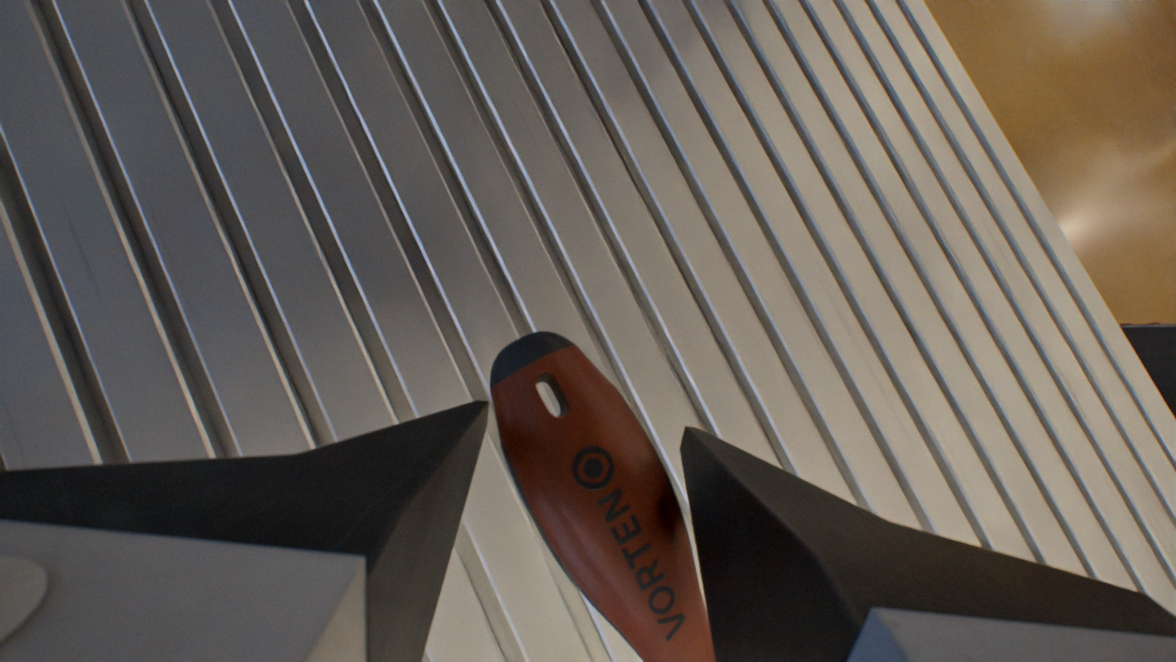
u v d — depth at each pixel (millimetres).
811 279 313
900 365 317
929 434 313
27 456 184
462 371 249
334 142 246
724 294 291
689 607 84
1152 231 2017
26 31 218
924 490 299
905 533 59
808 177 333
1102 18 2319
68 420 190
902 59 397
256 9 250
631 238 282
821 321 309
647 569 81
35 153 208
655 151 301
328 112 248
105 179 217
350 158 246
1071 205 1898
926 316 334
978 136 402
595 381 90
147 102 225
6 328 191
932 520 296
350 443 64
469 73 285
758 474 75
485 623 215
